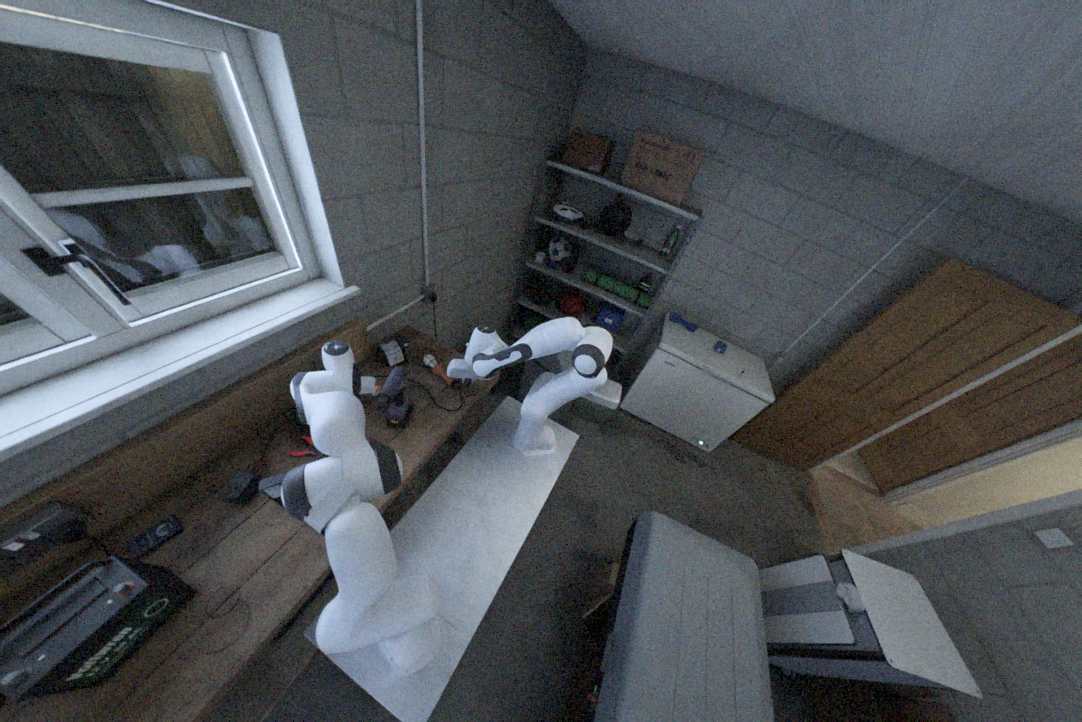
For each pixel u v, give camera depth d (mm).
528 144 1672
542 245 2732
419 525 989
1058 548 1090
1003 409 2099
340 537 436
